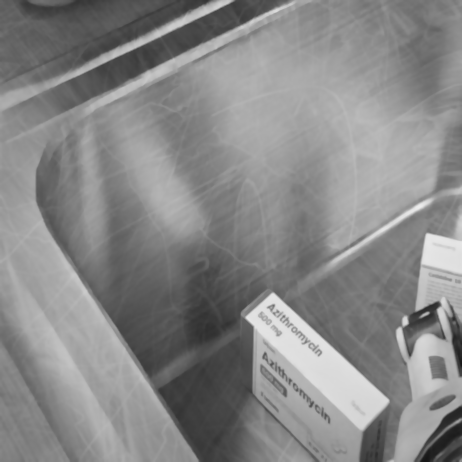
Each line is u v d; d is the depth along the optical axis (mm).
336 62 619
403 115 676
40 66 540
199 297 621
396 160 689
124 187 555
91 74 539
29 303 440
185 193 583
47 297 444
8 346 428
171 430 403
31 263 456
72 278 451
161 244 586
